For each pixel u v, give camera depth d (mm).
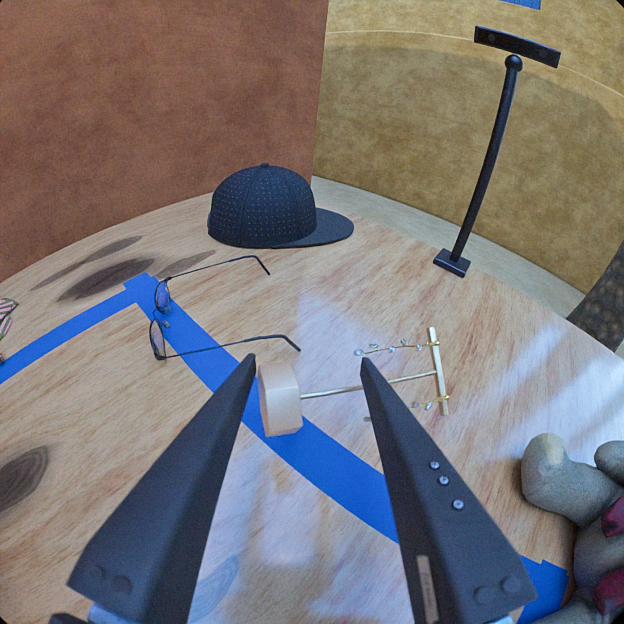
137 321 272
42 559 78
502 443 193
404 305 334
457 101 2099
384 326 301
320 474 175
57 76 292
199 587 104
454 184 2638
